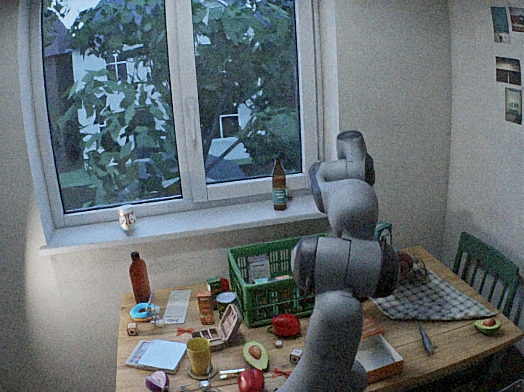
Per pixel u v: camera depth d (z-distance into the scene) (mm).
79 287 1720
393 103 1779
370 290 846
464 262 1905
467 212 1846
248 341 1427
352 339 823
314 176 1173
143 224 1788
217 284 1580
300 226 1860
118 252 1713
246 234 1815
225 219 1792
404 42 1703
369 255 847
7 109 1429
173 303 1664
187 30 1643
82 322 1773
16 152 1491
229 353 1372
